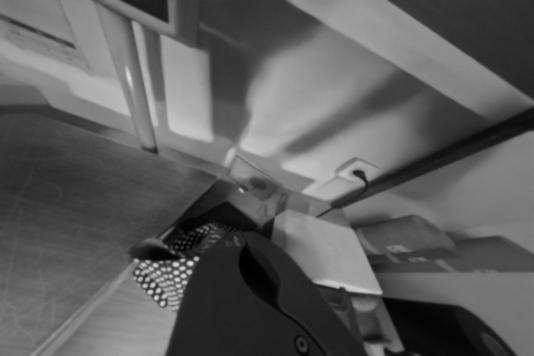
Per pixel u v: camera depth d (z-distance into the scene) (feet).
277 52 0.774
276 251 0.298
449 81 0.752
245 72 0.870
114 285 0.495
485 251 1.302
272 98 0.961
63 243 0.412
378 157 1.187
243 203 1.195
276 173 1.557
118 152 0.774
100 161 0.685
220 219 0.918
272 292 0.230
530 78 0.559
